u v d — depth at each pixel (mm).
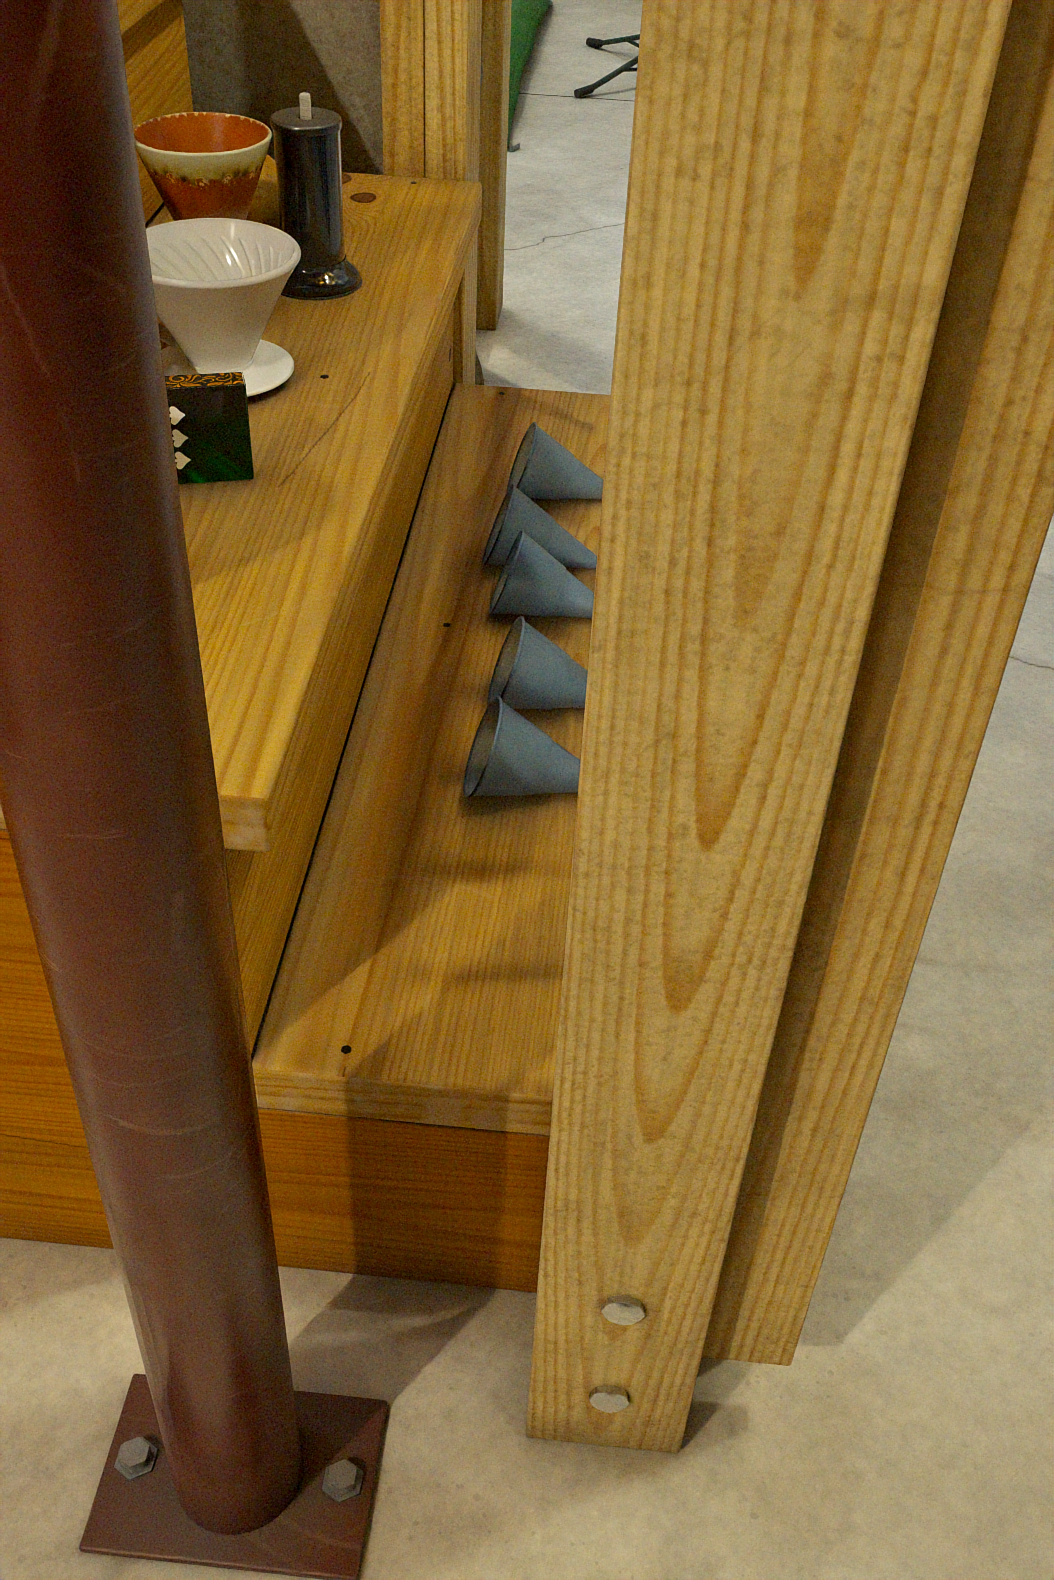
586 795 523
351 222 1228
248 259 975
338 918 877
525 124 2766
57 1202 889
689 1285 720
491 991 837
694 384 420
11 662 416
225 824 674
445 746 1007
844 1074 649
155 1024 518
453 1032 813
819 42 360
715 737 501
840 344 409
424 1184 843
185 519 846
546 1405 810
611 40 3166
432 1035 811
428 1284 909
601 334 2032
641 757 510
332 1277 910
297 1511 795
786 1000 622
